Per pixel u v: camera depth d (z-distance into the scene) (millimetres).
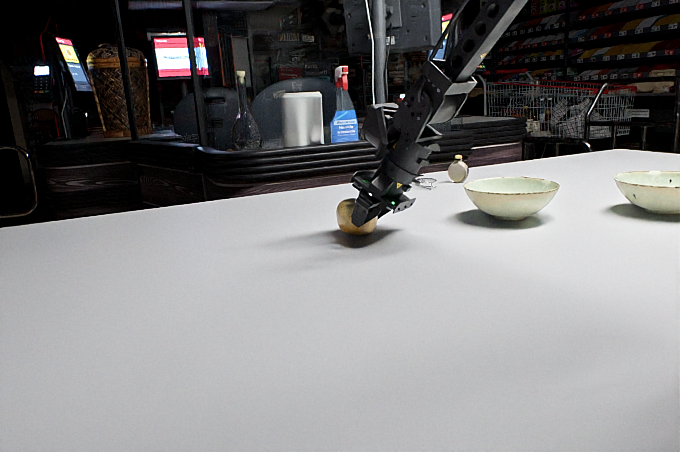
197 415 415
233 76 3508
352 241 869
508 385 431
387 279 687
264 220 1051
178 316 608
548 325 532
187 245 903
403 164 831
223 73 3366
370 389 437
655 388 415
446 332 530
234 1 3304
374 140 865
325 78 6374
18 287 740
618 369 445
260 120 2105
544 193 874
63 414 427
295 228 975
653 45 4419
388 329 544
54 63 2520
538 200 880
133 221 1111
